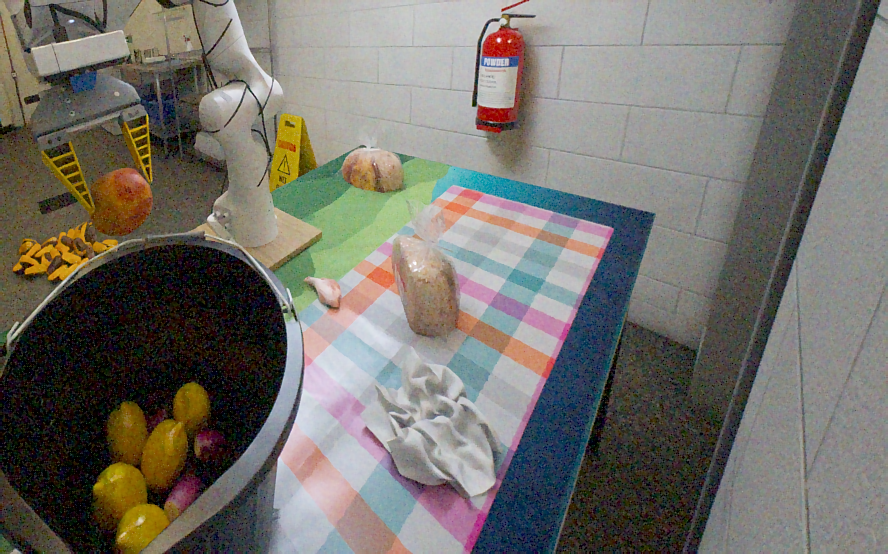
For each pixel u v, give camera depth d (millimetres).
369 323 682
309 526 428
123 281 517
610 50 1327
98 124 387
